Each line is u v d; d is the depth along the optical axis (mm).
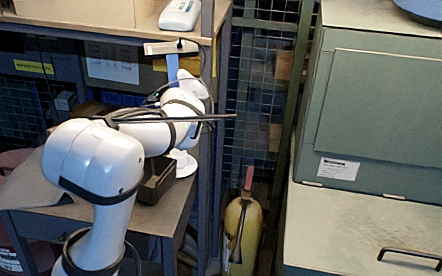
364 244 1053
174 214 1147
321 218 1121
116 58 1519
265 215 2159
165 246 1130
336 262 1003
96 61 1544
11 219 1205
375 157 1130
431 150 1082
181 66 1485
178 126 676
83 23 1083
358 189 1216
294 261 1001
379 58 967
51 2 1067
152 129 617
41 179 1224
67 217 1123
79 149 454
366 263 1004
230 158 2489
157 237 1116
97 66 1556
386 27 957
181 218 1207
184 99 762
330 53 992
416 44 939
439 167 1108
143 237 1128
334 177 1206
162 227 1107
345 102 1051
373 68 984
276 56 1683
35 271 1381
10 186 1194
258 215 1661
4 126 2464
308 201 1173
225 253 1801
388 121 1058
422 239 1074
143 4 1094
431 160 1100
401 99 1016
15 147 2599
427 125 1043
